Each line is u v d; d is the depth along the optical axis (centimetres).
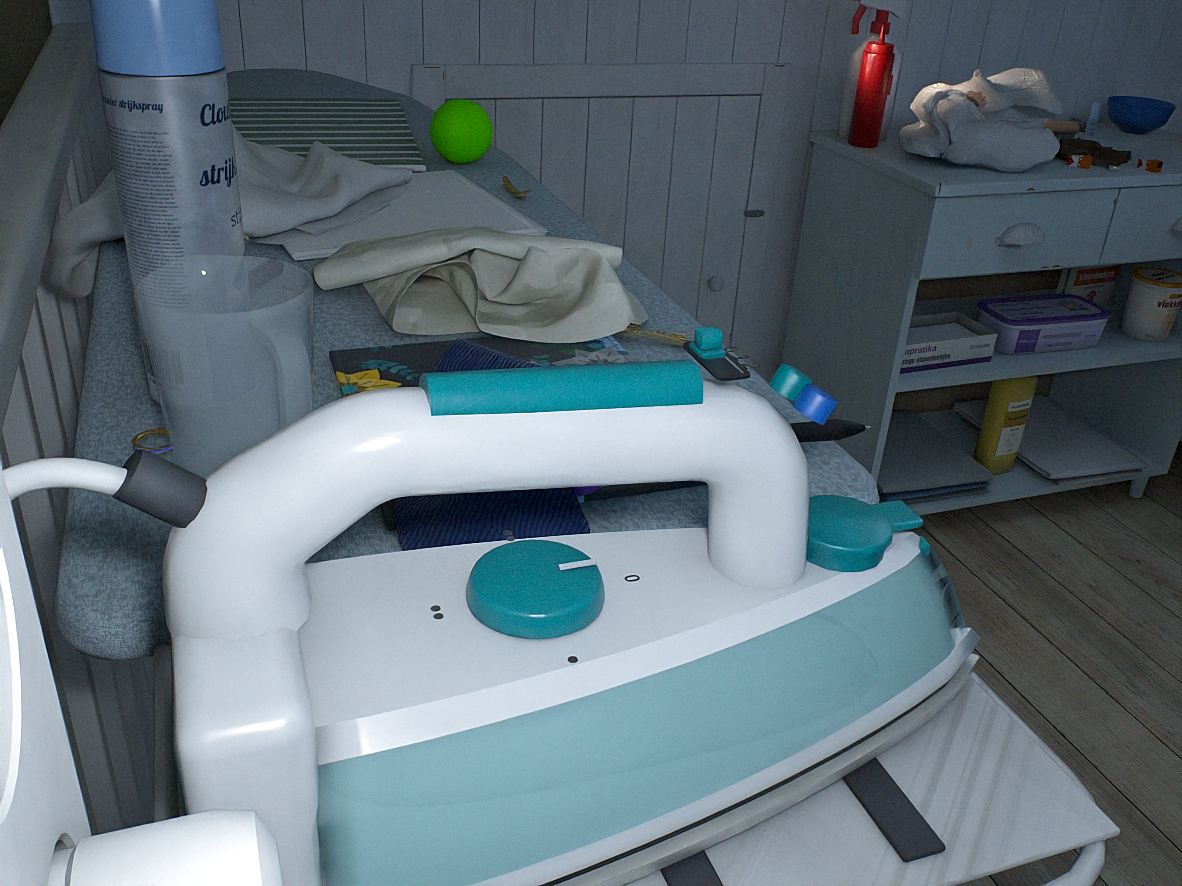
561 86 185.8
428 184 94.9
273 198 79.1
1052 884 33.6
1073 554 213.1
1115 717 171.4
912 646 36.8
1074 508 229.1
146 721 126.0
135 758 114.2
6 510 14.1
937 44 209.0
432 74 177.4
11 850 12.1
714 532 33.5
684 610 32.2
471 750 28.2
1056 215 183.5
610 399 29.0
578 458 28.7
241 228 53.9
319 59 171.6
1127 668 182.4
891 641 35.8
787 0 194.2
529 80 183.4
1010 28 212.9
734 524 32.6
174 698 26.1
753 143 203.7
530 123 187.0
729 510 32.4
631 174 198.0
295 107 118.5
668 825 32.1
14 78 183.4
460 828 28.3
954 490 210.9
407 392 27.6
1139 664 183.5
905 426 228.8
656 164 198.8
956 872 33.4
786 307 225.9
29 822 13.2
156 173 49.5
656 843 32.5
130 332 63.9
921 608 36.8
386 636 30.4
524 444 28.0
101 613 40.8
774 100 201.0
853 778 36.2
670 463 29.8
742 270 216.1
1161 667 183.1
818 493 51.4
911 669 37.0
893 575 35.6
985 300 212.0
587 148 192.8
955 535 217.0
